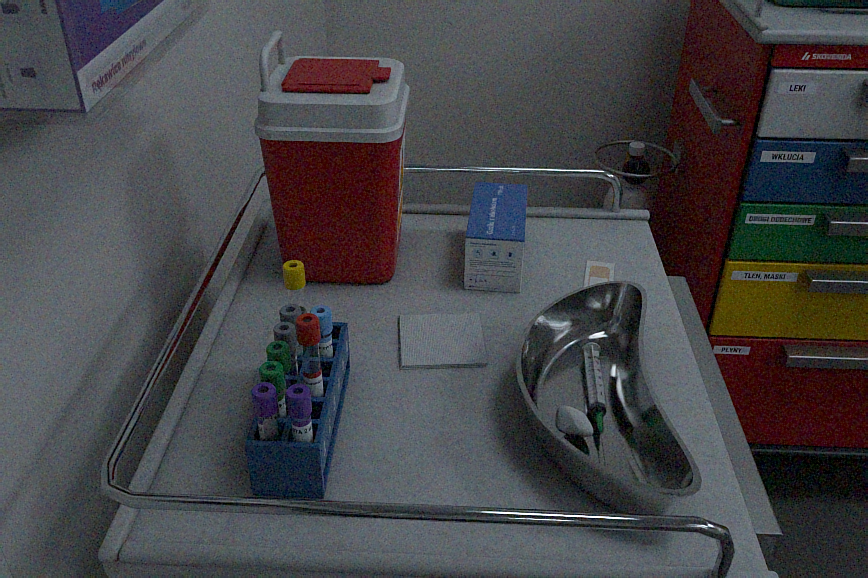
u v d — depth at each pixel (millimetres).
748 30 1223
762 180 1311
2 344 565
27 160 589
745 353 1500
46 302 623
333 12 1769
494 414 654
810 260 1387
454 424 644
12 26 479
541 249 865
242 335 739
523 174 897
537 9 1744
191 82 931
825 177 1302
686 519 493
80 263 676
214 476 598
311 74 739
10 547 584
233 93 1098
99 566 731
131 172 773
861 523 1672
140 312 805
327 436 586
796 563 1590
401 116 735
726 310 1451
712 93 1455
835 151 1277
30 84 499
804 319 1453
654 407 599
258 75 1225
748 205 1337
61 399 651
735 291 1428
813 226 1351
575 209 922
